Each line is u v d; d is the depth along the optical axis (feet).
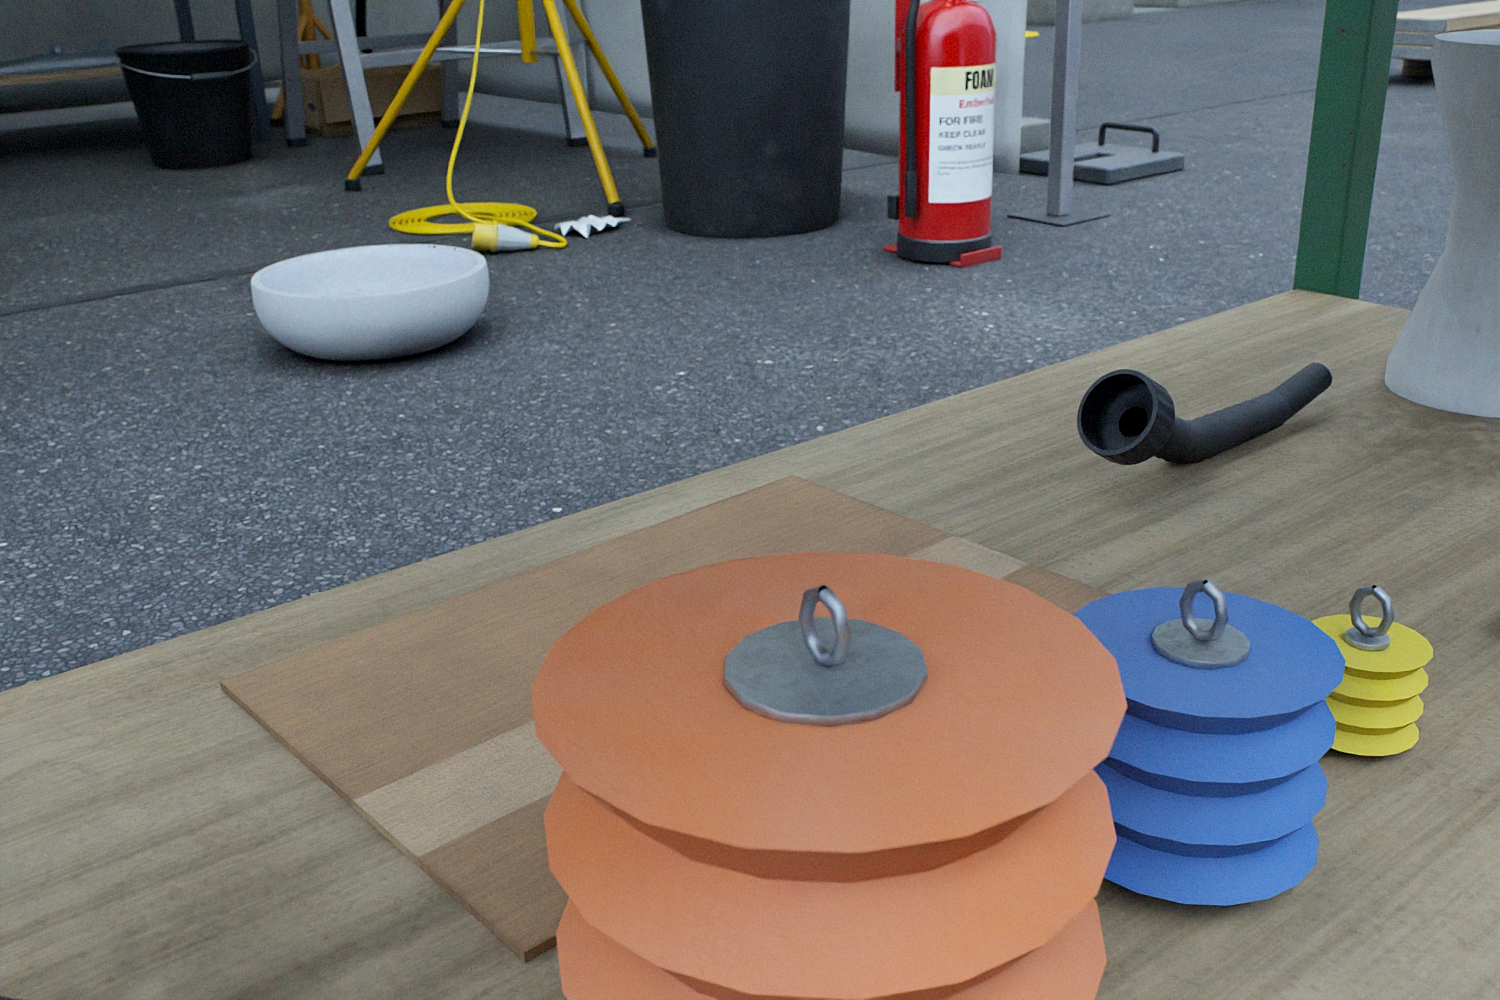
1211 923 1.487
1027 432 2.883
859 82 9.216
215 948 1.496
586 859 1.085
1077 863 1.067
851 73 9.251
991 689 1.111
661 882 1.028
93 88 13.759
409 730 1.860
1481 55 2.694
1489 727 1.819
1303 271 3.856
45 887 1.600
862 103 9.241
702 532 2.428
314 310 5.720
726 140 7.804
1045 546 2.370
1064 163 8.174
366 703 1.928
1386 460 2.684
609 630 1.221
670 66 7.795
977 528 2.446
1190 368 3.244
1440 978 1.402
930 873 1.000
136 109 10.893
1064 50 7.944
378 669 2.015
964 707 1.087
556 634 2.098
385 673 2.004
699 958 0.998
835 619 1.102
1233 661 1.458
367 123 10.370
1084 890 1.060
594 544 2.431
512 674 1.990
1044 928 1.022
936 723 1.067
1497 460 2.667
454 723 1.873
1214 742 1.412
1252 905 1.511
